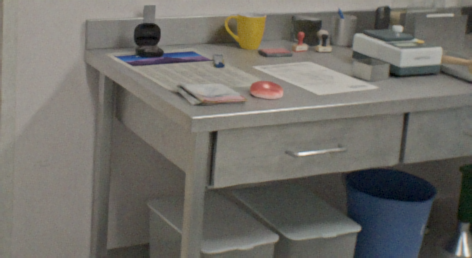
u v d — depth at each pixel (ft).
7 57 8.418
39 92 8.647
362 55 8.749
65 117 8.821
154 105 7.326
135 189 9.340
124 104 8.470
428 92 7.861
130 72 7.936
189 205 7.040
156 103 7.290
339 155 7.511
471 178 10.225
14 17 8.367
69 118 8.842
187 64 8.338
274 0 9.608
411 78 8.324
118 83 8.009
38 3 8.456
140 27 8.661
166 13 9.072
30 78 8.576
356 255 9.151
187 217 7.079
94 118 8.962
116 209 9.290
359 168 7.636
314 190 10.392
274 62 8.632
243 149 7.071
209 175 7.053
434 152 7.979
